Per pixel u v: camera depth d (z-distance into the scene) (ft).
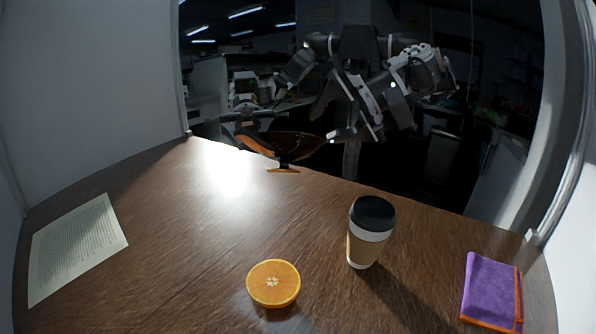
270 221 1.294
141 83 2.169
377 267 0.948
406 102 0.705
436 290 0.764
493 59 7.528
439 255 0.955
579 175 0.411
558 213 0.600
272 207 1.423
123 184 1.672
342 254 1.044
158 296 0.758
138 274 0.845
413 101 0.742
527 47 5.374
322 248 1.089
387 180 6.940
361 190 1.597
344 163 2.565
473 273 0.758
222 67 4.958
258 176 1.813
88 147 1.771
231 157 2.189
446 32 8.743
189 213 1.342
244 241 1.136
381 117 1.026
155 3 1.820
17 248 0.589
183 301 0.761
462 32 8.082
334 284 0.881
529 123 3.504
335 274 0.932
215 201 1.478
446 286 0.769
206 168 1.962
